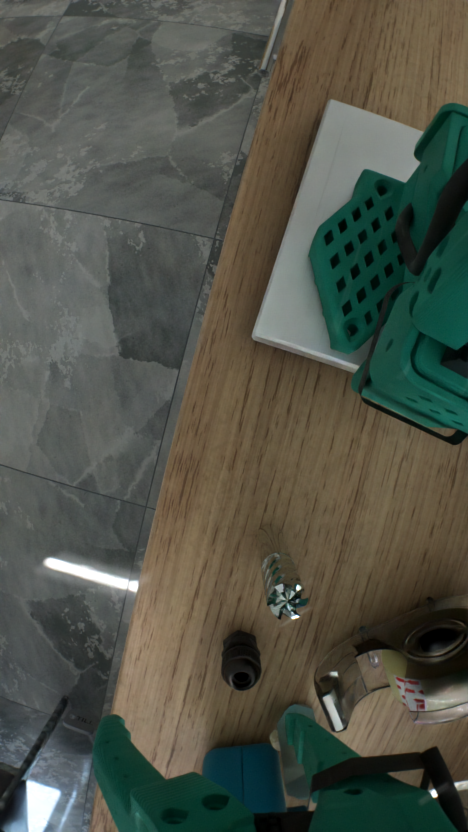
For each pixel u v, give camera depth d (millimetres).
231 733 229
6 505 968
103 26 986
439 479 231
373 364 134
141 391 972
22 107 982
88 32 986
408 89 235
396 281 197
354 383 177
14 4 988
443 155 146
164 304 975
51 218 978
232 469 231
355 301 197
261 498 231
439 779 87
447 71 235
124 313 974
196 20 986
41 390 972
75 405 971
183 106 982
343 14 236
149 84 983
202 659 230
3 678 961
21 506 968
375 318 197
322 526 231
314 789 98
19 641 963
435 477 231
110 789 97
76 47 985
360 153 215
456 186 78
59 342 973
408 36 235
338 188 215
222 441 232
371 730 229
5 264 976
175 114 982
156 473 970
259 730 229
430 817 74
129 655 230
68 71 984
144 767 105
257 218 233
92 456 970
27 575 966
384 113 234
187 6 987
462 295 80
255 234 233
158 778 100
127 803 88
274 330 214
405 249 151
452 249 84
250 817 73
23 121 981
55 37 986
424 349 111
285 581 151
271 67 338
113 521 968
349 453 232
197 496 231
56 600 965
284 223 233
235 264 233
